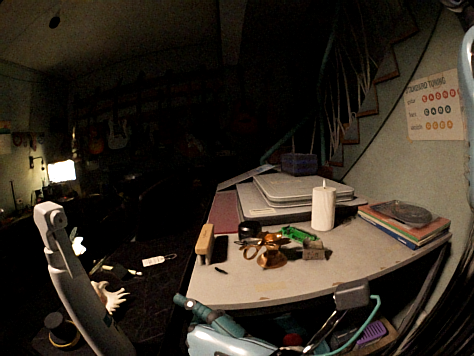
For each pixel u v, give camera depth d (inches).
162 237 23.93
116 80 89.94
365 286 3.77
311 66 93.21
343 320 21.30
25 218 44.33
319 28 69.90
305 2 50.78
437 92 16.53
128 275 14.70
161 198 29.84
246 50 90.70
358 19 57.71
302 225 23.88
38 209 4.25
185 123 97.26
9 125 43.38
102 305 6.11
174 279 15.05
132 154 86.13
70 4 26.77
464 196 14.03
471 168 4.28
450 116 15.14
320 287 11.95
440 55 12.55
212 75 92.27
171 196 36.59
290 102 97.10
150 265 17.12
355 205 24.50
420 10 10.78
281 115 98.30
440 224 12.83
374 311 3.39
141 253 19.46
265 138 95.31
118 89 80.25
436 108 17.86
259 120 90.28
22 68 41.40
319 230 21.58
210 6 55.71
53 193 69.81
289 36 82.28
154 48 84.13
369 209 22.00
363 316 21.97
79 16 35.94
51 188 68.87
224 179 93.74
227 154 90.85
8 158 45.47
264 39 87.31
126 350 6.07
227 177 93.50
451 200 16.96
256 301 11.56
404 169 29.17
